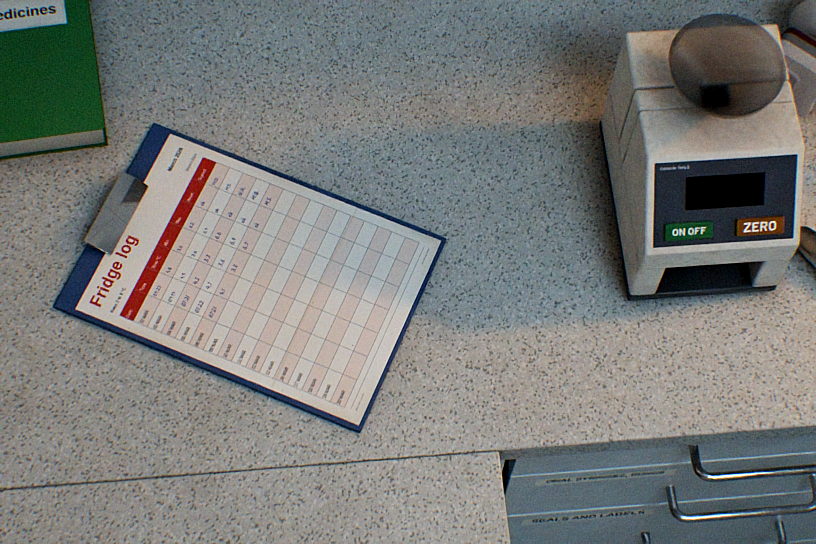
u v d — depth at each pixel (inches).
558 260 70.95
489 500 66.47
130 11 74.80
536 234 71.39
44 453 66.25
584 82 74.61
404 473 66.73
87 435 66.65
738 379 69.19
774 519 82.86
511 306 69.96
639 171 66.57
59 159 71.59
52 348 68.07
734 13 76.55
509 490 75.19
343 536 65.55
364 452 67.00
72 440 66.53
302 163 72.16
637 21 76.08
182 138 72.15
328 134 72.81
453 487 66.61
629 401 68.52
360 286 69.74
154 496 65.78
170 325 68.56
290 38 74.69
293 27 74.93
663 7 76.47
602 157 73.10
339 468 66.67
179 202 70.86
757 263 69.22
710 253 67.05
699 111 66.23
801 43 72.39
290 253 70.18
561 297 70.26
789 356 69.74
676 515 76.34
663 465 74.41
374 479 66.56
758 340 69.95
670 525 82.00
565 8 76.15
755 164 65.84
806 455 75.16
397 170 72.28
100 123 70.88
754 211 66.49
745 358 69.59
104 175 71.40
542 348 69.26
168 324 68.57
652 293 69.74
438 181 72.17
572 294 70.34
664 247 66.59
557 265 70.85
